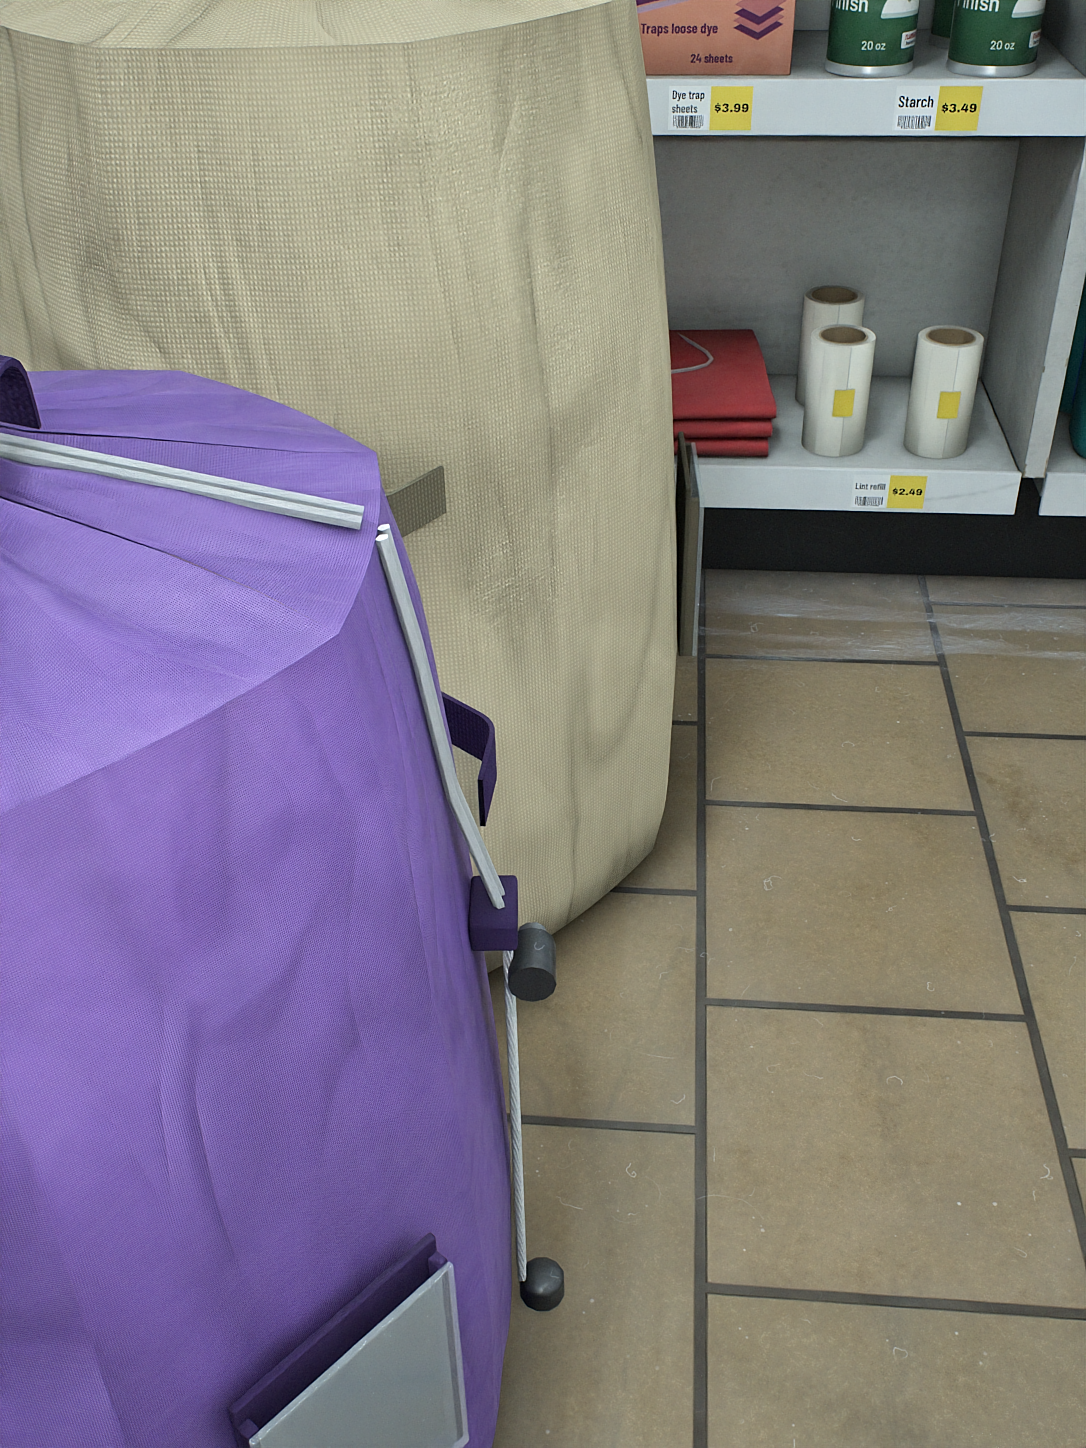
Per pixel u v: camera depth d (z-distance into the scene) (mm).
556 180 708
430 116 651
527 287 715
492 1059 596
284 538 446
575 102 706
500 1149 611
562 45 690
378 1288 491
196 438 480
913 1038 886
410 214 665
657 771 961
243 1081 424
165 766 374
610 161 735
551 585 804
